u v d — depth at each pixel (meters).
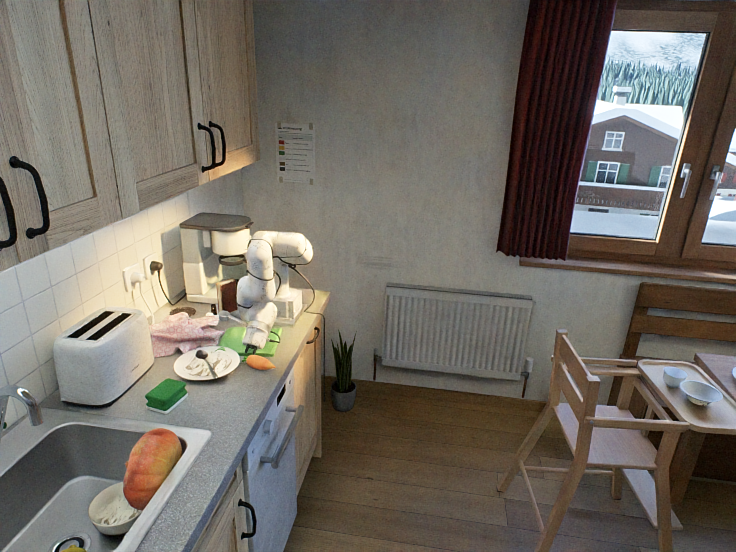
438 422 2.794
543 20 2.123
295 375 1.877
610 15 2.078
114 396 1.394
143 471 1.123
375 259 2.731
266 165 2.627
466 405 2.948
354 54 2.364
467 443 2.643
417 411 2.878
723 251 2.549
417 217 2.609
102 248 1.597
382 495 2.295
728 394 1.862
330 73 2.411
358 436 2.662
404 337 2.770
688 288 2.469
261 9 2.352
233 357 1.622
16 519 1.191
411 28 2.287
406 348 2.797
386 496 2.291
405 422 2.783
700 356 2.091
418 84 2.370
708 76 2.277
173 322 1.813
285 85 2.463
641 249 2.607
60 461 1.322
